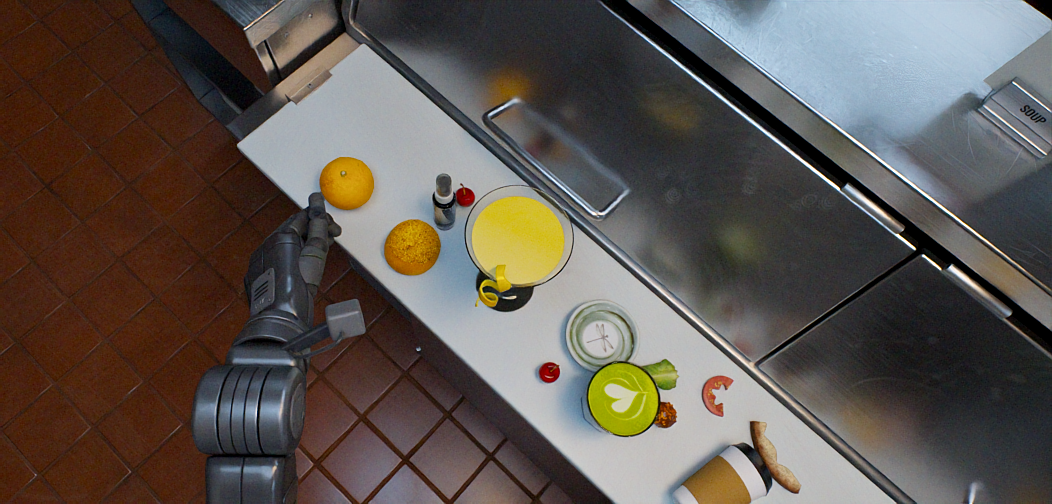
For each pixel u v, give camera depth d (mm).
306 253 583
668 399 799
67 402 1638
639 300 837
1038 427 638
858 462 789
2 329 1683
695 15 627
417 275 824
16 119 1869
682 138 710
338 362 1722
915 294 644
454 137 891
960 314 628
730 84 961
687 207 750
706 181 719
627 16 688
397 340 1751
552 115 799
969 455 697
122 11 2008
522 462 1676
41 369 1660
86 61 1945
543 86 785
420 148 881
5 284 1720
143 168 1851
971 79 628
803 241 687
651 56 684
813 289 708
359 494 1621
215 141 1895
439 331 804
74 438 1612
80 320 1704
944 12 652
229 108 1737
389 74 914
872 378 719
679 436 786
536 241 670
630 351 797
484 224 672
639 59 693
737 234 729
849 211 642
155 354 1691
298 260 578
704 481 724
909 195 594
